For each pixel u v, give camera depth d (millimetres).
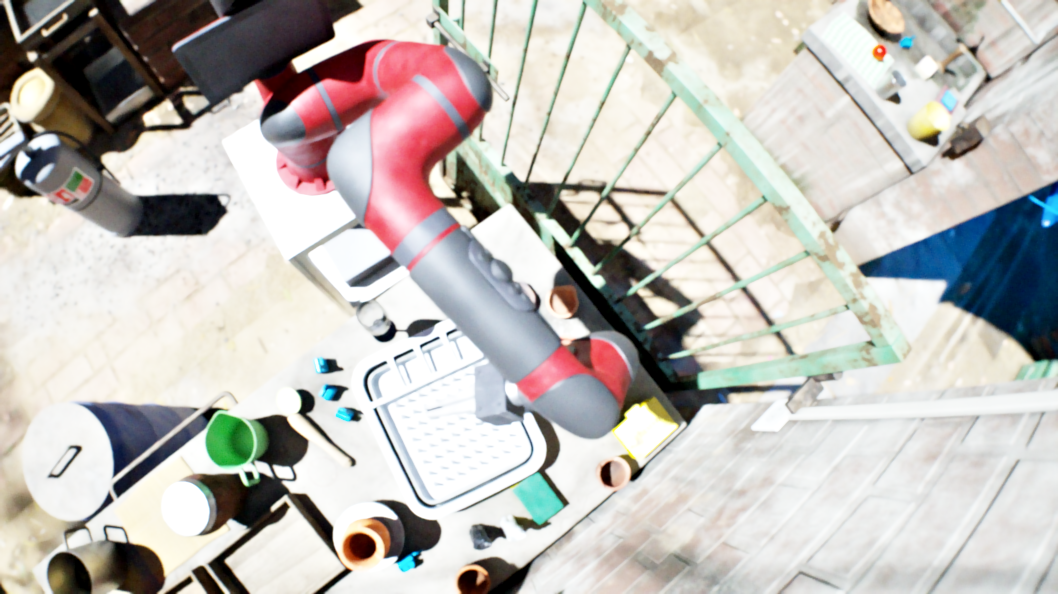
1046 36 1336
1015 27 1430
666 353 2100
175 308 1981
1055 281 2402
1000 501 355
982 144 1241
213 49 725
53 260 1964
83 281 1960
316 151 1098
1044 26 1321
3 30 1554
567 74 2331
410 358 1130
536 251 1248
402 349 1101
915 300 2256
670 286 2159
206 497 912
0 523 1705
